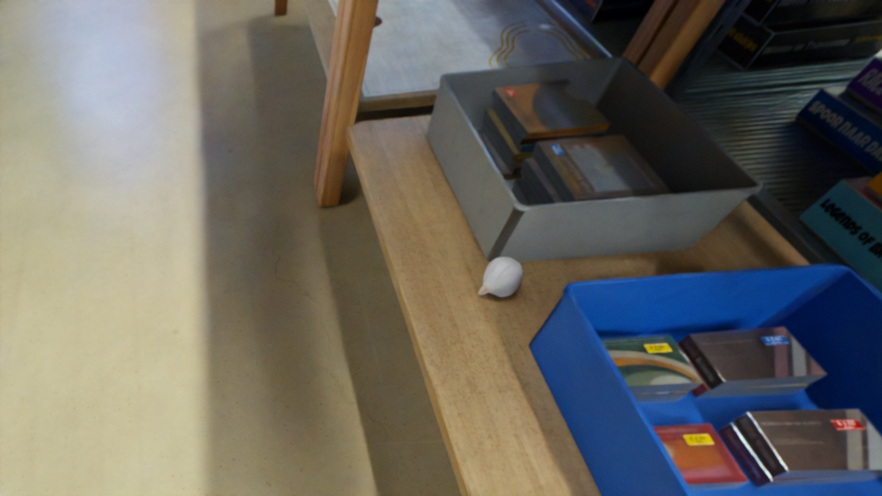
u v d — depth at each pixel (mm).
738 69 887
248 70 1323
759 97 836
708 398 505
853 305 466
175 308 865
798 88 845
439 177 745
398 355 769
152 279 910
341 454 685
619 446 433
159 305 872
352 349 783
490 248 625
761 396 501
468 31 991
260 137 1139
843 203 621
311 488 662
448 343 574
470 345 570
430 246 665
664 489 389
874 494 440
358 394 736
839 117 738
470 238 667
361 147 805
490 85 742
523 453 493
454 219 690
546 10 1015
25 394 789
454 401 532
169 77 1339
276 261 908
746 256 608
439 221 691
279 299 855
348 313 825
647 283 486
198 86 1298
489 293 611
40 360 825
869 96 717
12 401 784
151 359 806
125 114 1250
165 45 1451
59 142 1202
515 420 513
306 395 743
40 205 1066
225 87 1282
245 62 1349
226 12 1544
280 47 1381
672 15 741
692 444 460
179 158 1120
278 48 1378
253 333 818
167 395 765
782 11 822
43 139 1217
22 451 731
